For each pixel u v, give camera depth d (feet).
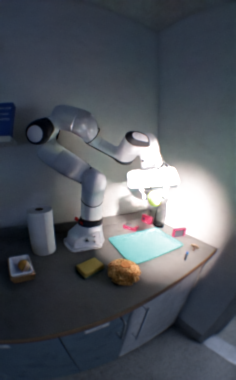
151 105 3.338
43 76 1.990
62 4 1.402
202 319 2.381
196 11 1.477
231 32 1.207
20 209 2.353
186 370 1.446
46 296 1.240
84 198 2.206
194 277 2.388
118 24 2.259
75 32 1.917
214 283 2.333
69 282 1.517
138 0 1.553
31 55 1.715
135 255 2.171
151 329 2.191
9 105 1.547
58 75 2.120
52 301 1.193
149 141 1.975
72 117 1.676
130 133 1.909
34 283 1.382
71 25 1.799
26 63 1.734
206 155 2.552
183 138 2.974
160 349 2.252
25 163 2.253
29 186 2.371
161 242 2.577
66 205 2.813
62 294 1.317
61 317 1.023
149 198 1.765
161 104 3.374
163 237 2.766
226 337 2.061
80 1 1.534
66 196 2.777
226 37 1.374
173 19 2.077
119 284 1.479
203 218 2.686
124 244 2.478
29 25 1.370
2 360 0.598
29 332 0.761
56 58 1.978
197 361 1.626
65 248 2.215
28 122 2.112
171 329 2.861
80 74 2.317
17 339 0.643
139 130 3.315
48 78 2.049
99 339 1.298
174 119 3.108
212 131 2.364
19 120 2.019
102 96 2.671
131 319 1.599
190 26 1.913
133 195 3.629
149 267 1.901
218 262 2.329
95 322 1.029
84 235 2.250
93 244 2.360
